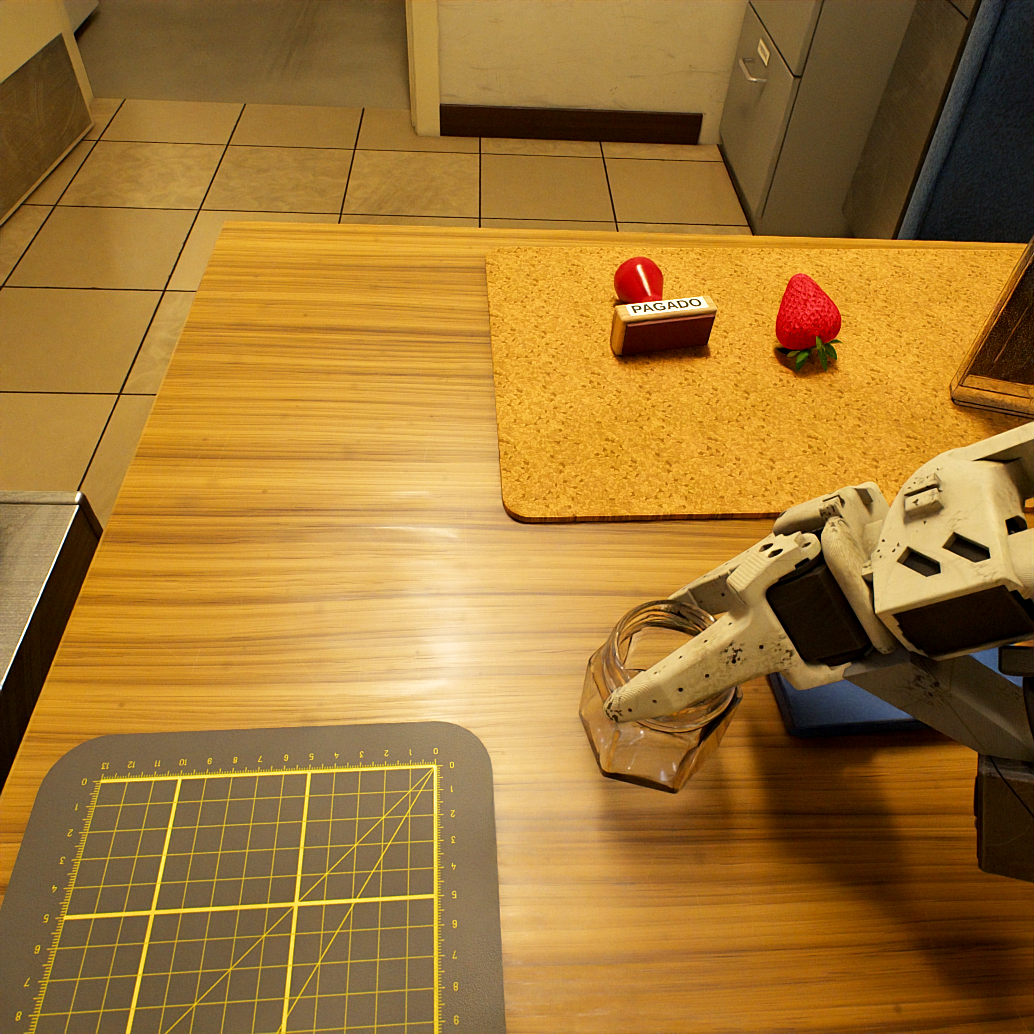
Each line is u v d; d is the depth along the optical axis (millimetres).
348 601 392
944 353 535
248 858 311
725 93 2267
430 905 304
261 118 2337
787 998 292
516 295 554
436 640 381
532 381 497
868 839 330
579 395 491
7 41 1870
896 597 250
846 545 265
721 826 331
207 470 443
